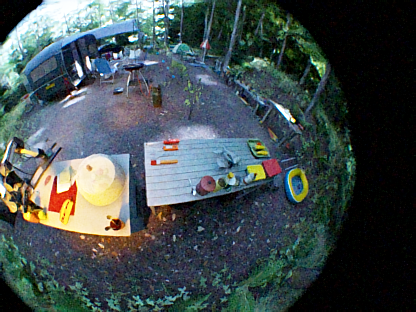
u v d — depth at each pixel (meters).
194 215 1.333
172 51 8.073
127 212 0.610
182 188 0.711
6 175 0.248
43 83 2.190
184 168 0.784
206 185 0.608
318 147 1.162
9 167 0.262
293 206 1.204
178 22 8.416
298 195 1.161
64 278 0.686
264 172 0.742
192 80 3.541
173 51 7.859
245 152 0.868
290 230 0.971
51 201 0.591
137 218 0.900
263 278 0.540
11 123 2.835
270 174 0.681
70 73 2.517
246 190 1.357
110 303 0.532
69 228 0.520
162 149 0.865
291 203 1.245
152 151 0.855
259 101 2.264
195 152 0.855
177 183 0.728
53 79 2.285
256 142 0.935
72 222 0.544
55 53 1.565
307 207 1.087
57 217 0.542
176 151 0.857
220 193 0.688
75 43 2.136
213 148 0.879
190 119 2.266
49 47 1.302
